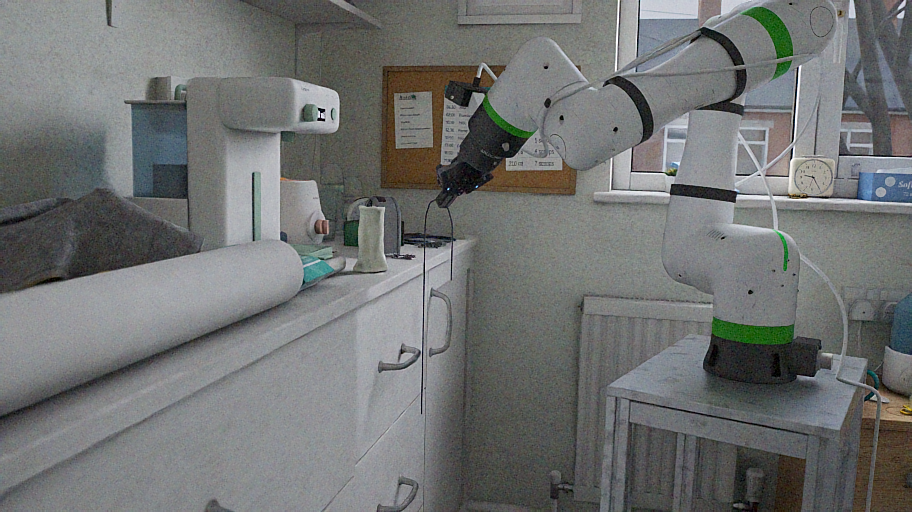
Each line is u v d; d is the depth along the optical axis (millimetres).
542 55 1163
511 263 2025
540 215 1993
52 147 1121
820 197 1936
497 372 2067
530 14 1930
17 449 417
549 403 2044
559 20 1908
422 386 1478
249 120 1085
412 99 2019
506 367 2060
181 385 574
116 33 1247
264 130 1159
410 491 1487
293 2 1644
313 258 970
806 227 1848
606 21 1900
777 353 1249
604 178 1945
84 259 709
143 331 559
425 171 2035
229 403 671
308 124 1133
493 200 2016
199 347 652
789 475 1779
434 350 1578
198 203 1113
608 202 1949
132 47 1290
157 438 567
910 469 1513
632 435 1221
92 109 1202
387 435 1317
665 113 1152
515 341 2046
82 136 1183
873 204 1764
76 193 1177
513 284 2030
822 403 1140
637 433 1931
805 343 1236
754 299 1235
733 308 1257
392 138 2045
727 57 1163
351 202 1966
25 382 449
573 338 2010
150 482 560
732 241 1275
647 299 1918
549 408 2046
